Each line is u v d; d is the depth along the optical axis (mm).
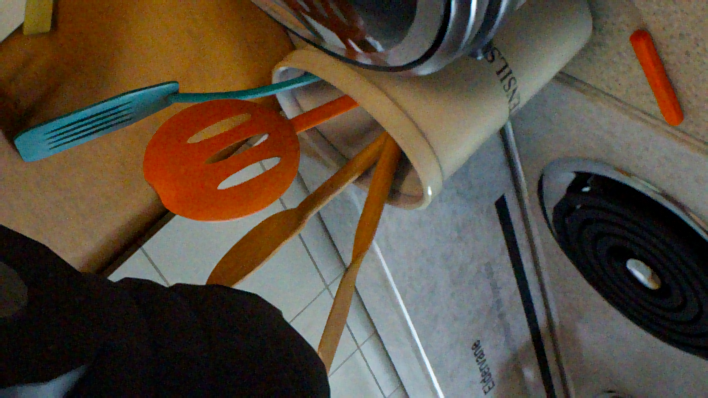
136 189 829
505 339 1131
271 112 637
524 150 936
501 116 707
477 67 679
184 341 66
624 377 1142
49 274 65
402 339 1041
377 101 664
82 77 745
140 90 689
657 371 1068
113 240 842
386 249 920
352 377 1122
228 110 622
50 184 778
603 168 853
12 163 749
